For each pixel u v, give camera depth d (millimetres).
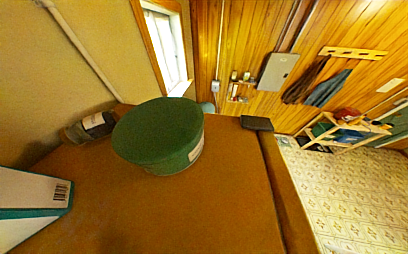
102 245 121
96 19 296
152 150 135
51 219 130
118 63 396
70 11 238
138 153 132
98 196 163
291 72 1251
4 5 154
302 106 1572
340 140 1531
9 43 167
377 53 892
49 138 240
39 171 193
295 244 121
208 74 1531
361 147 1854
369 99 1240
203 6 972
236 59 1290
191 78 1460
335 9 783
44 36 207
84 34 276
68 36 240
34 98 209
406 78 974
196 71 1535
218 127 285
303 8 829
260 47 1134
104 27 323
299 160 1714
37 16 191
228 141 248
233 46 1188
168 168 163
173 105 219
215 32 1120
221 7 952
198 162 209
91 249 118
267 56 1181
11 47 170
